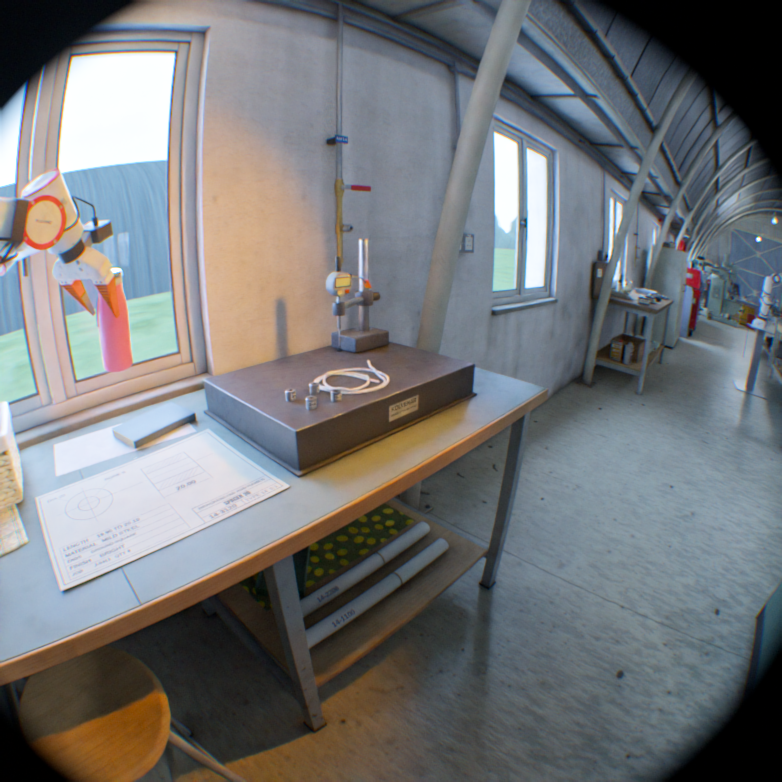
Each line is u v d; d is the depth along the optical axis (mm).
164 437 873
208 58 798
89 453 796
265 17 829
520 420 1175
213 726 903
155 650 1131
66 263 589
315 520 632
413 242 1603
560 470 2187
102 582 470
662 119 2060
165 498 665
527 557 1587
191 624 1263
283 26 883
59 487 668
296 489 706
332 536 1486
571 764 739
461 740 885
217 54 808
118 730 426
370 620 1132
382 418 862
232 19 769
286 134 1075
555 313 2817
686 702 801
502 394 1097
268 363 1061
